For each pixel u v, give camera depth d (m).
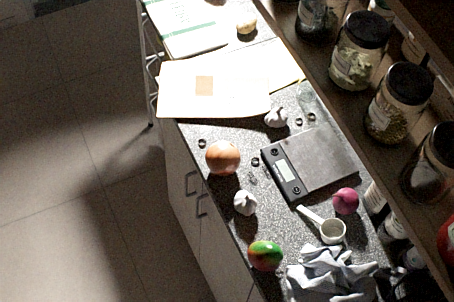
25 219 2.145
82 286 2.020
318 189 1.283
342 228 1.223
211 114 1.376
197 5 1.638
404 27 1.051
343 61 0.891
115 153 2.335
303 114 1.411
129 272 2.065
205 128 1.368
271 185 1.297
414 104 0.791
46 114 2.416
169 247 2.131
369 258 1.214
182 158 1.535
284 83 1.455
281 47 1.513
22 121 2.388
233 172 1.268
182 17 1.606
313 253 1.160
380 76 0.980
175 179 1.786
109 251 2.103
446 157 0.733
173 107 1.385
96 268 2.063
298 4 1.063
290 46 1.008
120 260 2.088
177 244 2.140
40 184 2.232
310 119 1.404
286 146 1.334
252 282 1.267
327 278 1.104
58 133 2.368
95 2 2.802
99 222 2.164
